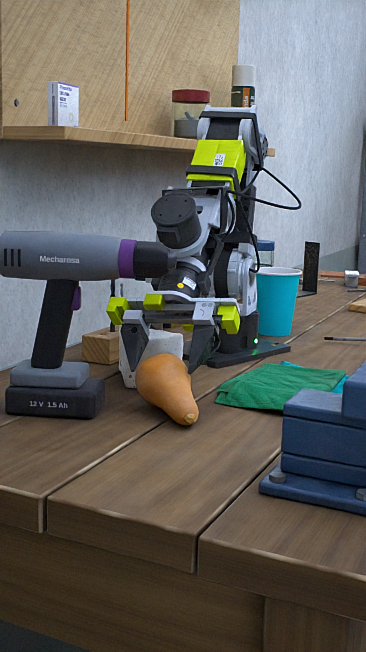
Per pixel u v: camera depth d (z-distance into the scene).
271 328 1.334
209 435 0.833
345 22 2.548
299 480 0.688
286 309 1.326
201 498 0.673
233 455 0.777
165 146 1.215
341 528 0.623
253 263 1.164
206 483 0.706
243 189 1.149
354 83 2.754
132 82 1.292
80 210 1.216
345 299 1.750
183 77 1.465
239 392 0.946
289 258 2.269
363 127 2.963
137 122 1.323
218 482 0.709
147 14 1.310
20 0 1.001
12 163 1.048
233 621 0.644
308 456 0.691
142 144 1.146
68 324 0.877
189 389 0.882
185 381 0.888
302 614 0.591
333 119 2.545
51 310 0.866
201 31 1.513
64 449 0.779
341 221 2.807
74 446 0.789
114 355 1.122
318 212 2.504
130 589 0.686
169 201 0.931
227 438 0.825
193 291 0.941
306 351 1.234
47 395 0.868
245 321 1.166
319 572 0.562
